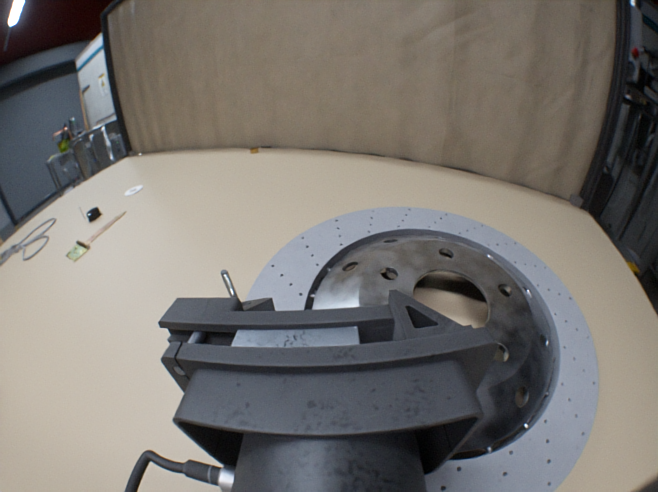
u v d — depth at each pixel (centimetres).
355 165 57.3
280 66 55.7
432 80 46.2
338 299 20.7
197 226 38.5
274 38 50.7
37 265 31.0
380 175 52.3
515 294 18.6
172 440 13.8
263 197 45.3
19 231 47.1
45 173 306.5
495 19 30.7
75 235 39.5
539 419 10.9
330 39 48.2
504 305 17.8
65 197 65.0
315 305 21.6
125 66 67.2
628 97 35.1
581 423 9.1
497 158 50.9
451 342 6.0
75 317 22.3
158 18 50.7
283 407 5.2
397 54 45.3
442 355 5.8
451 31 36.8
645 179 49.4
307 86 58.0
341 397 5.4
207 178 55.8
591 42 20.5
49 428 10.2
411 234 29.5
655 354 11.3
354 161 59.7
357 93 55.2
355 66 50.7
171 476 11.3
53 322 20.9
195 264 30.9
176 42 56.9
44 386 13.6
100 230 39.7
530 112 40.2
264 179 52.3
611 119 26.7
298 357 6.3
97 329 21.5
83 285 27.2
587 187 40.0
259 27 49.8
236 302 8.9
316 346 6.6
